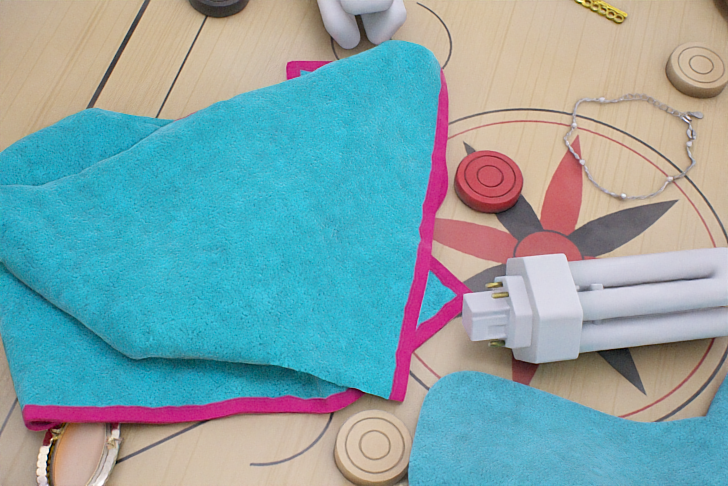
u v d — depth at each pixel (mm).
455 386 458
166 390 446
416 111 523
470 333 449
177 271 447
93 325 442
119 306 441
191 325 436
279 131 488
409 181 502
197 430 443
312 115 495
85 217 468
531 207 511
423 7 570
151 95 528
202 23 554
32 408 422
